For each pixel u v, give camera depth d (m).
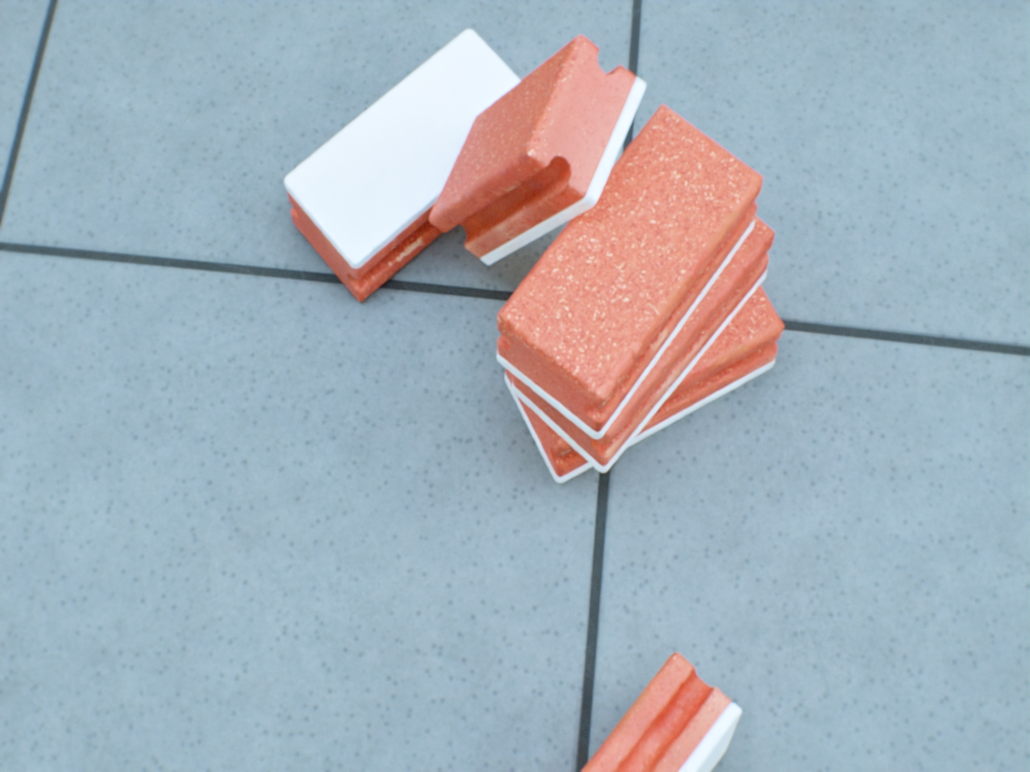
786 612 0.935
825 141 1.058
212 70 1.075
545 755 0.901
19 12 1.094
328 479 0.963
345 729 0.905
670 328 0.883
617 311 0.855
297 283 1.014
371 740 0.903
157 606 0.932
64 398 0.982
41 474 0.963
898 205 1.040
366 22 1.091
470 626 0.929
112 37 1.086
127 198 1.037
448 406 0.982
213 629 0.927
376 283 1.003
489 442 0.973
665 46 1.086
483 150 0.928
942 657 0.925
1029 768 0.899
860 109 1.068
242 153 1.050
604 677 0.919
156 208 1.034
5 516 0.952
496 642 0.926
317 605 0.933
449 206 0.945
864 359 0.998
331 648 0.923
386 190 0.987
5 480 0.961
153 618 0.929
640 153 0.892
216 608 0.932
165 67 1.076
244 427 0.976
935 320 1.008
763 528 0.954
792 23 1.095
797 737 0.906
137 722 0.905
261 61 1.078
